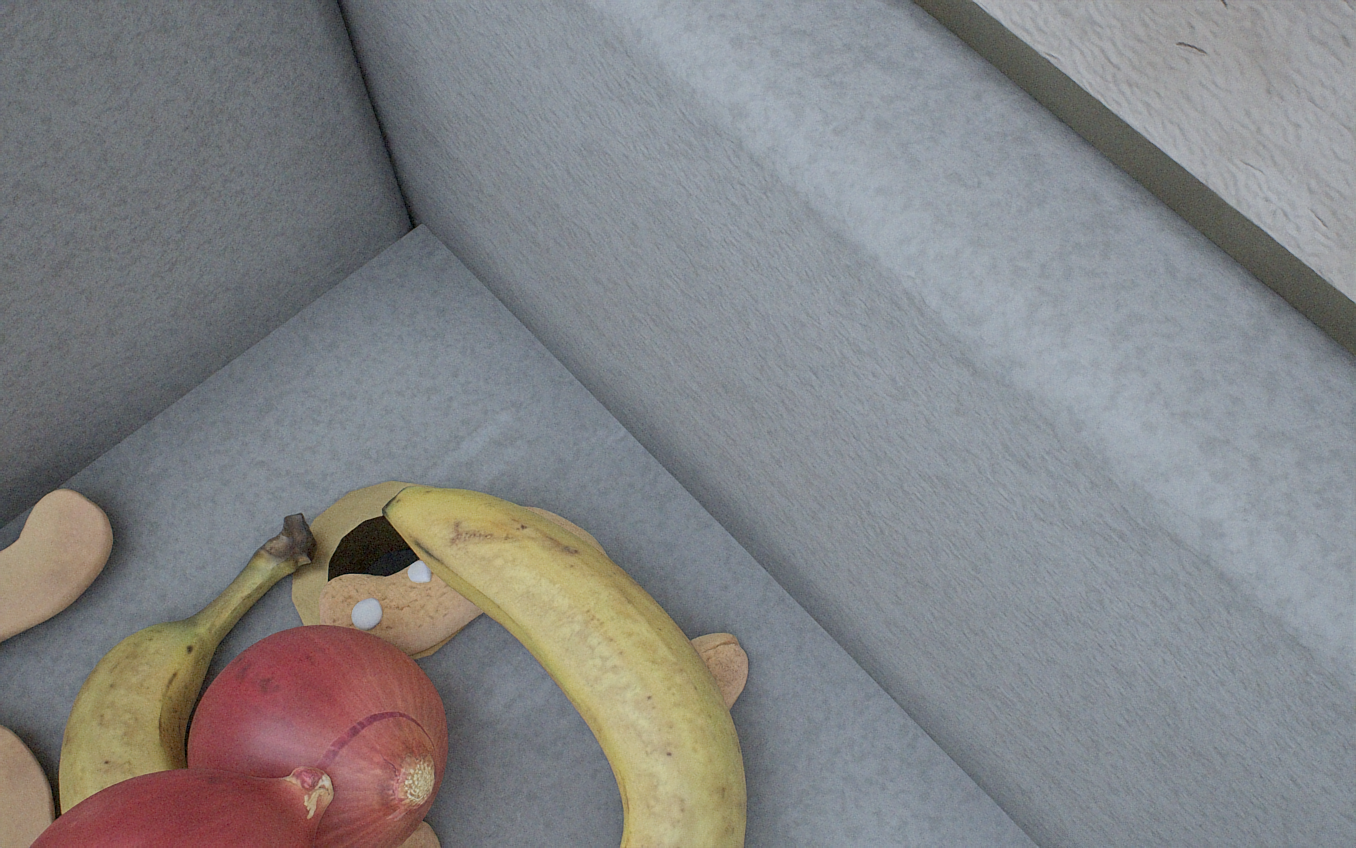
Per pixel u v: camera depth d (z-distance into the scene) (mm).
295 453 522
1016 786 443
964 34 358
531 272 490
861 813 469
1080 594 322
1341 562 260
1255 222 286
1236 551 266
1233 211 324
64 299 455
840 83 303
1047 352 280
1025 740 410
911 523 372
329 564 505
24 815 455
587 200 404
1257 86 262
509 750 478
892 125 299
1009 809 463
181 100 432
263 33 437
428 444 523
